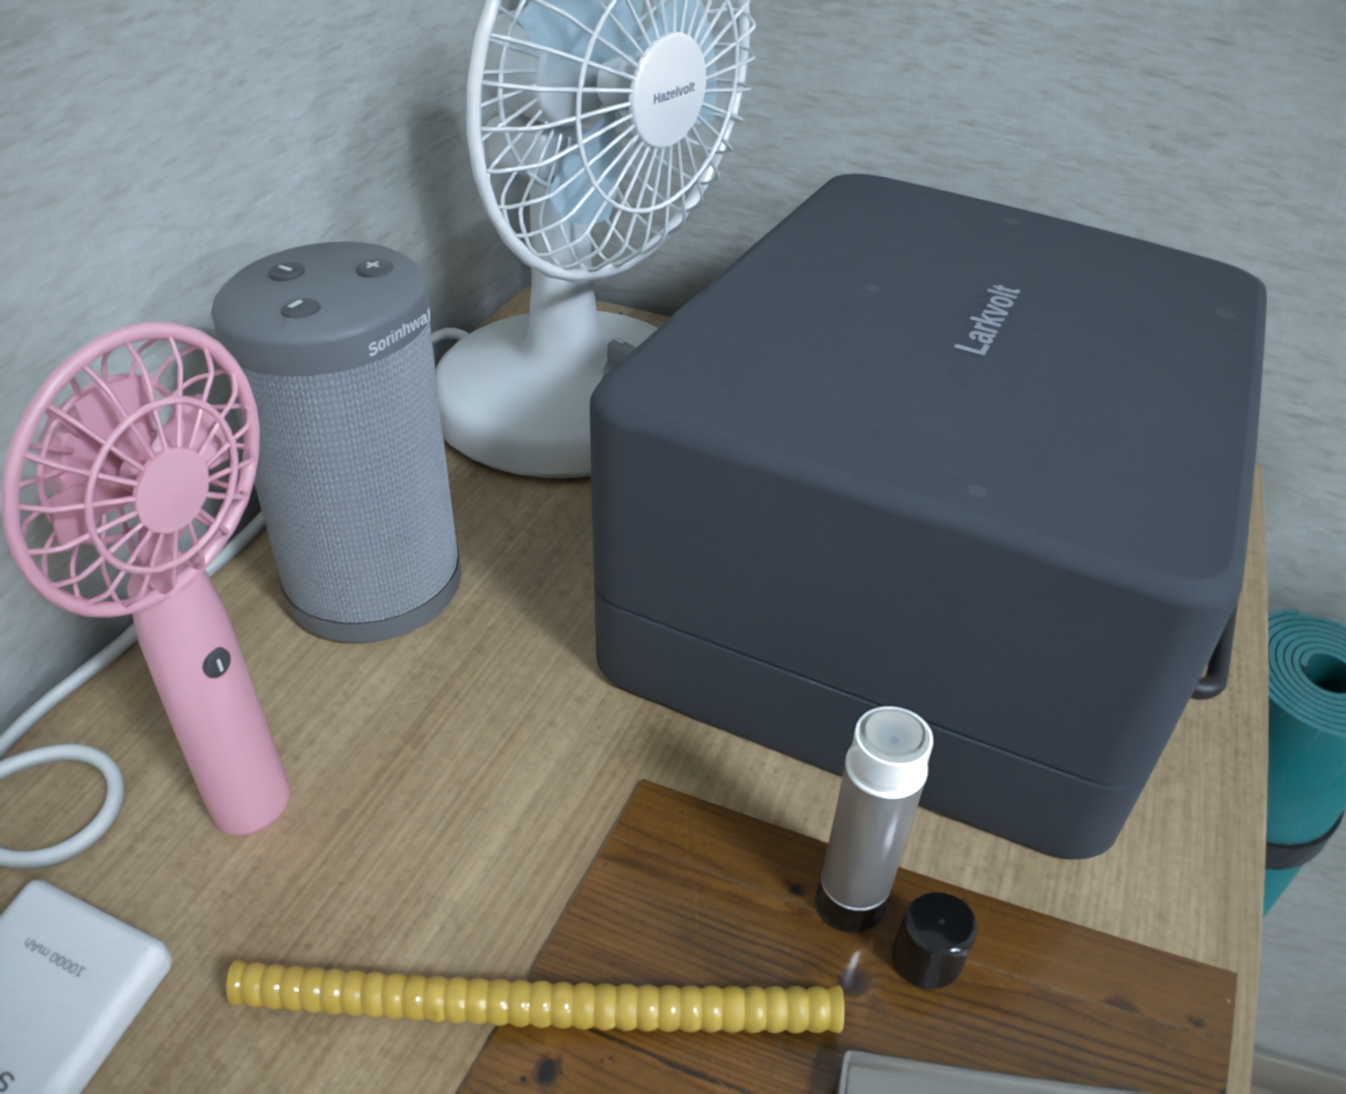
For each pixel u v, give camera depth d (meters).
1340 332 0.558
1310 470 0.613
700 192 0.533
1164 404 0.387
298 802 0.412
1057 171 0.575
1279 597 0.673
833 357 0.403
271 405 0.395
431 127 0.609
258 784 0.385
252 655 0.472
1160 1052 0.335
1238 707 0.460
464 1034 0.342
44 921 0.346
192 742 0.360
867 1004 0.351
